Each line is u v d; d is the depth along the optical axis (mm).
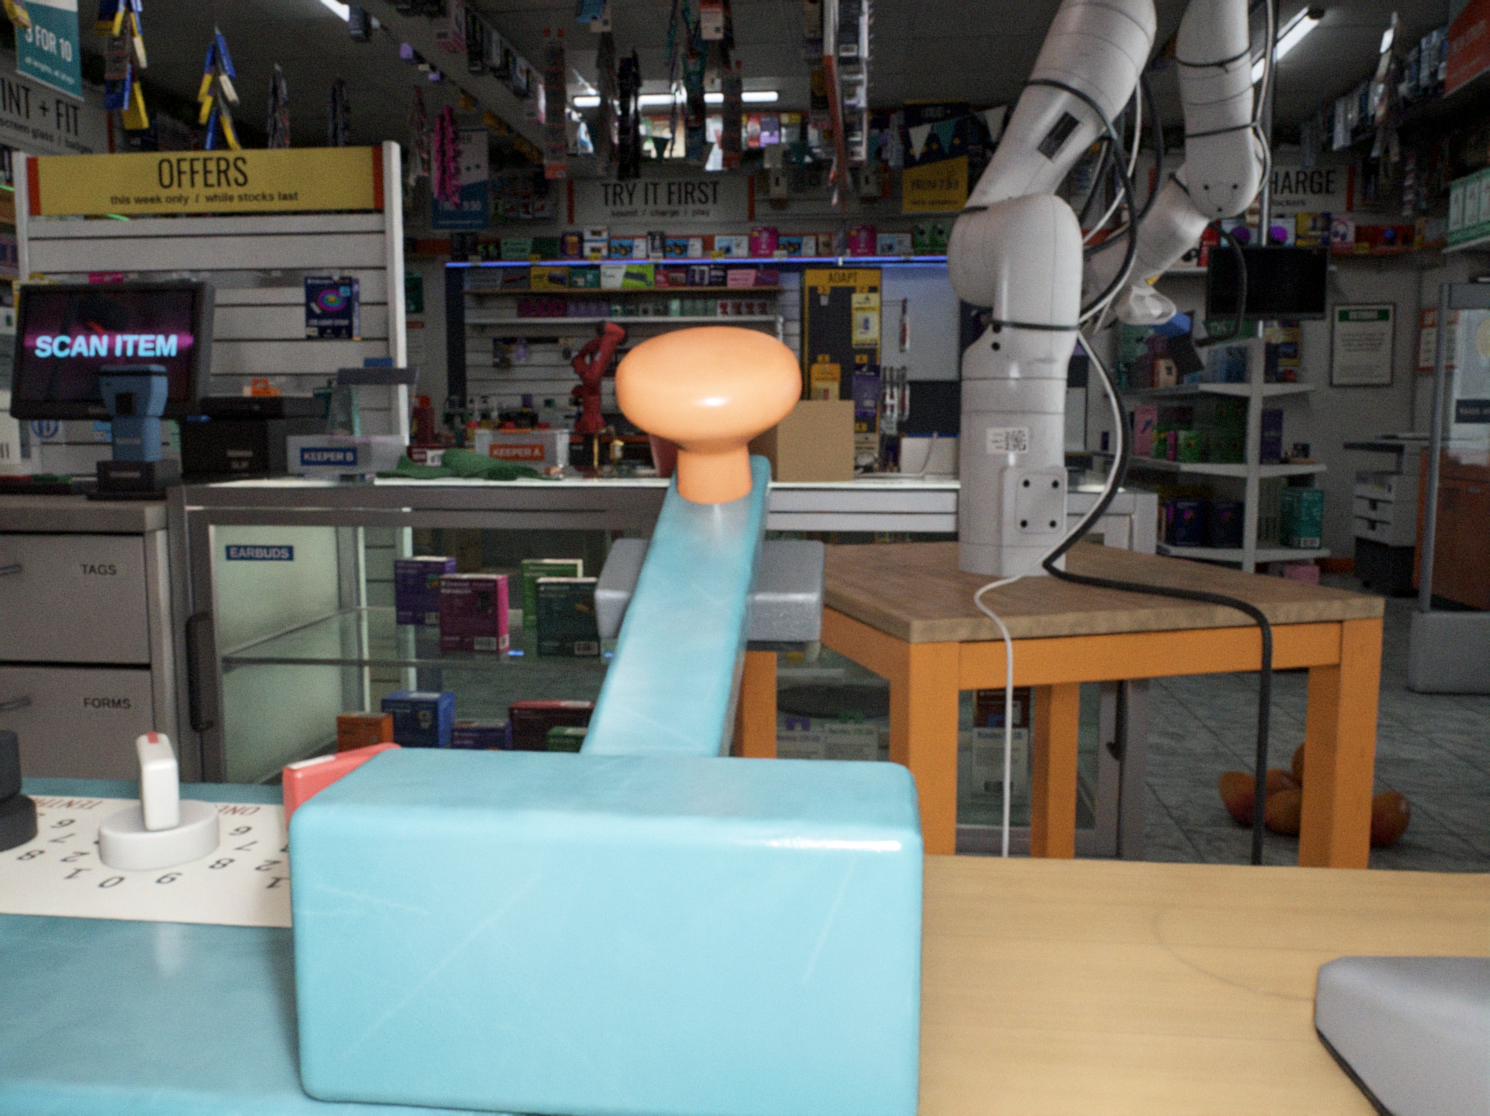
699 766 187
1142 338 7783
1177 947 293
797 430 1435
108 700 1505
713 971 163
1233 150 1229
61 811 301
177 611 1504
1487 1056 183
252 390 3329
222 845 277
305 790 255
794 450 1437
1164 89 6851
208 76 5286
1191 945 294
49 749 1522
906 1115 163
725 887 161
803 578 273
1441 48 5579
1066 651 853
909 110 6727
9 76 5641
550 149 5572
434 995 168
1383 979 222
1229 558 4806
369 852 166
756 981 162
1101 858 1419
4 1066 183
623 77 5784
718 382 253
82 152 6174
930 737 829
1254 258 4592
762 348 265
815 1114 164
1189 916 311
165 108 6810
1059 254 1024
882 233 8056
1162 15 4871
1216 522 4810
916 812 171
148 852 261
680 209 8171
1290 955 288
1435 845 2881
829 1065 163
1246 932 301
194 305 1919
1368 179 7561
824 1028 162
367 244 3403
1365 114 6457
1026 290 1017
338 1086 171
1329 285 7803
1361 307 7784
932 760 831
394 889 166
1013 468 1034
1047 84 1061
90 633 1498
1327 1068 238
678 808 167
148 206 3471
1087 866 346
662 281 8061
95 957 220
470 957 166
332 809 168
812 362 4055
